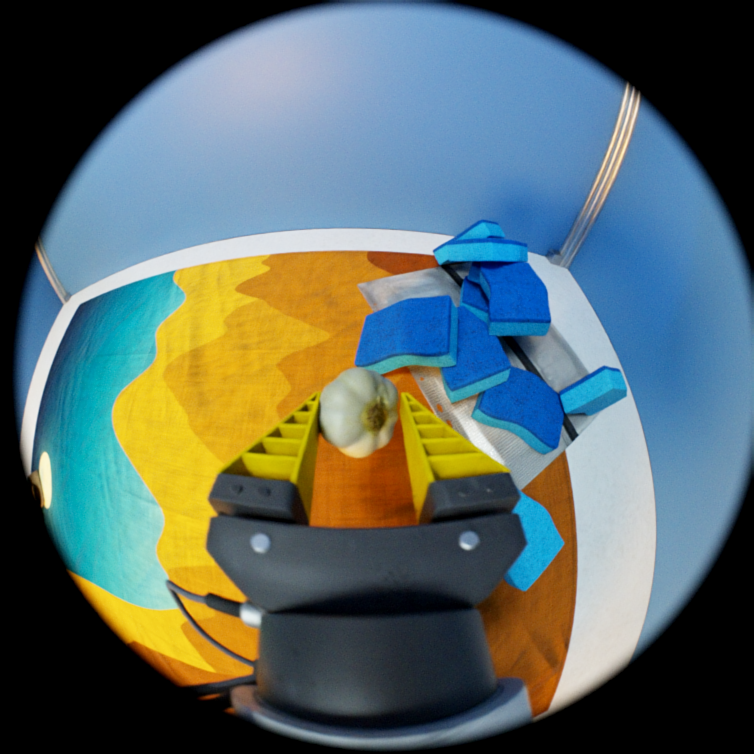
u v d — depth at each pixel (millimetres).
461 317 279
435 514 76
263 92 172
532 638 137
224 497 69
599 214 334
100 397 216
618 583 156
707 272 115
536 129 236
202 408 243
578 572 179
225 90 139
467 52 123
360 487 227
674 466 195
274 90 175
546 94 161
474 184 360
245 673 88
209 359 275
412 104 231
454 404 275
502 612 162
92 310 299
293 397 264
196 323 301
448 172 344
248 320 310
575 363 317
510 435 259
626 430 281
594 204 317
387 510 218
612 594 148
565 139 233
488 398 243
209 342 287
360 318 326
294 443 102
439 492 81
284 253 388
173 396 244
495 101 206
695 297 156
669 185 122
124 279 353
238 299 328
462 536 61
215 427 236
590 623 130
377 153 313
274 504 71
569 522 214
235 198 341
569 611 150
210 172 276
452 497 79
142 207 267
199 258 381
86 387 215
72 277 276
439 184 366
